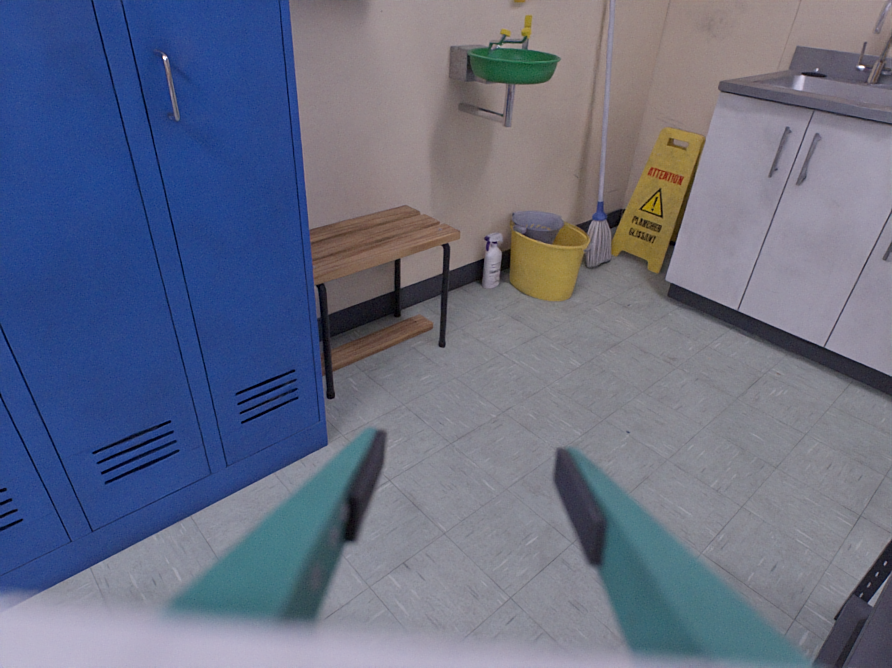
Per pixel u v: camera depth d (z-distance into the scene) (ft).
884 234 6.040
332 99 5.706
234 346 4.326
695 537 4.871
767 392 6.632
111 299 3.569
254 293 4.240
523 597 4.323
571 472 0.327
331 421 5.817
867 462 5.753
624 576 0.239
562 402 6.274
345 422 5.816
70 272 3.346
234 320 4.227
